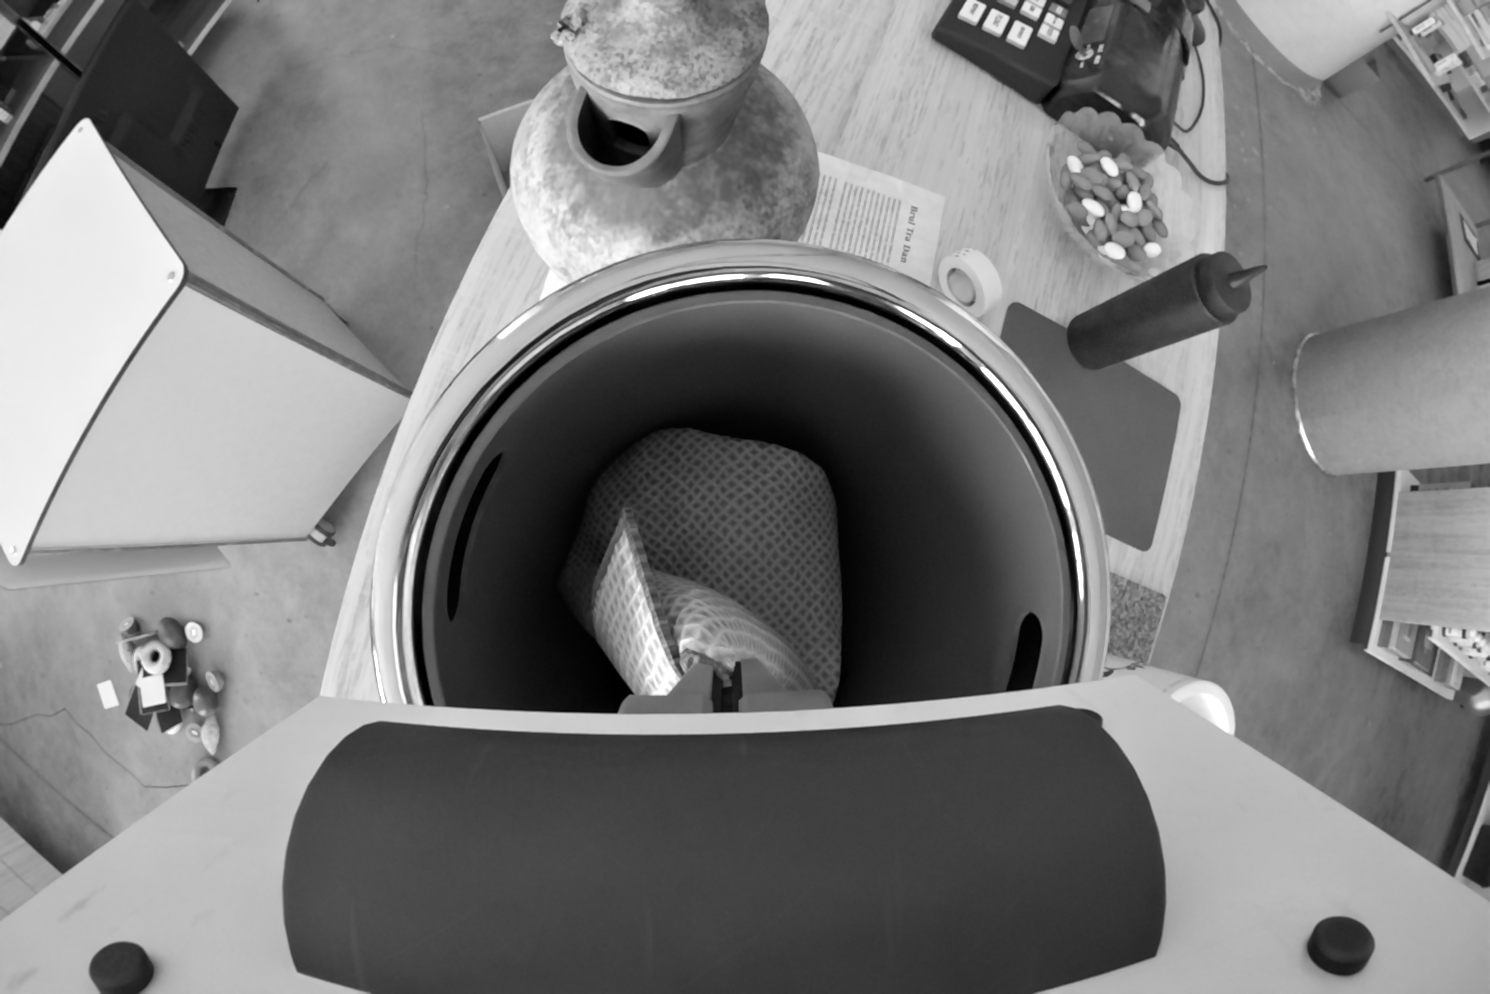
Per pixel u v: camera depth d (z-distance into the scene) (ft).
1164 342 1.324
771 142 1.010
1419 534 4.978
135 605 3.874
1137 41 1.453
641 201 0.972
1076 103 1.568
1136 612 1.651
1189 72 1.833
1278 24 5.298
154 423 1.862
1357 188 6.191
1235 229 5.565
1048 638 0.620
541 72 4.551
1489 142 7.375
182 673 3.793
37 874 2.907
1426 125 7.145
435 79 4.417
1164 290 1.224
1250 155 5.723
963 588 0.824
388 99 4.352
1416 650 5.130
